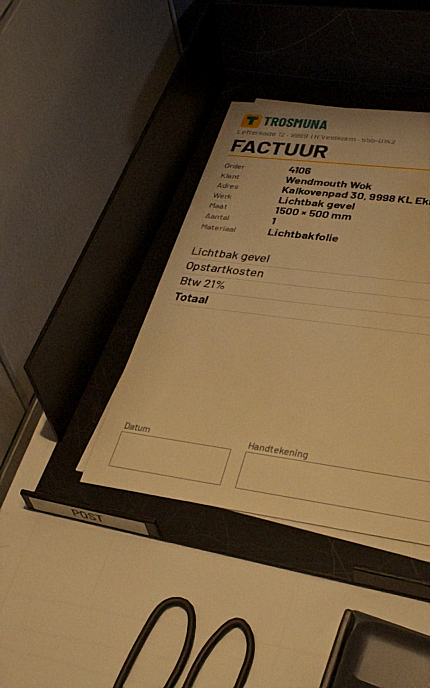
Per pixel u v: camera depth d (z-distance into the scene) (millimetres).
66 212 634
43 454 568
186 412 563
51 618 506
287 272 614
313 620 483
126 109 703
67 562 524
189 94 676
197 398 568
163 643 488
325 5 668
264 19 688
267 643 480
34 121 584
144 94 730
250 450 541
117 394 579
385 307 585
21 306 592
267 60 712
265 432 547
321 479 523
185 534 519
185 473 539
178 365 584
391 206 633
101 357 600
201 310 607
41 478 555
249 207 653
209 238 642
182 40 785
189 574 508
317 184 656
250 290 610
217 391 569
